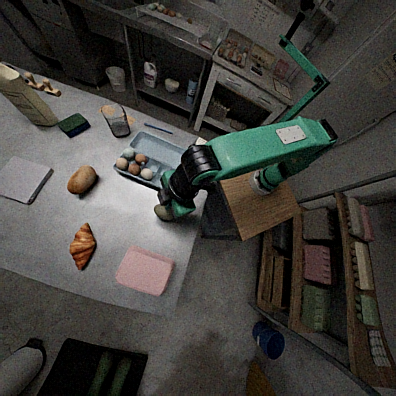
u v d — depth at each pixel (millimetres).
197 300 1140
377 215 790
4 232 294
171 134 568
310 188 1445
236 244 1435
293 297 879
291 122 217
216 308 1160
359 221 708
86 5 810
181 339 998
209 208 1210
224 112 1584
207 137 1846
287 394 826
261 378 912
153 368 871
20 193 321
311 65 401
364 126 972
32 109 348
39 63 1344
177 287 383
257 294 1195
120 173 447
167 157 518
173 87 1507
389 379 485
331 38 869
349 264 651
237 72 1055
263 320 1238
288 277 1269
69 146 422
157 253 400
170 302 364
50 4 850
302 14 365
